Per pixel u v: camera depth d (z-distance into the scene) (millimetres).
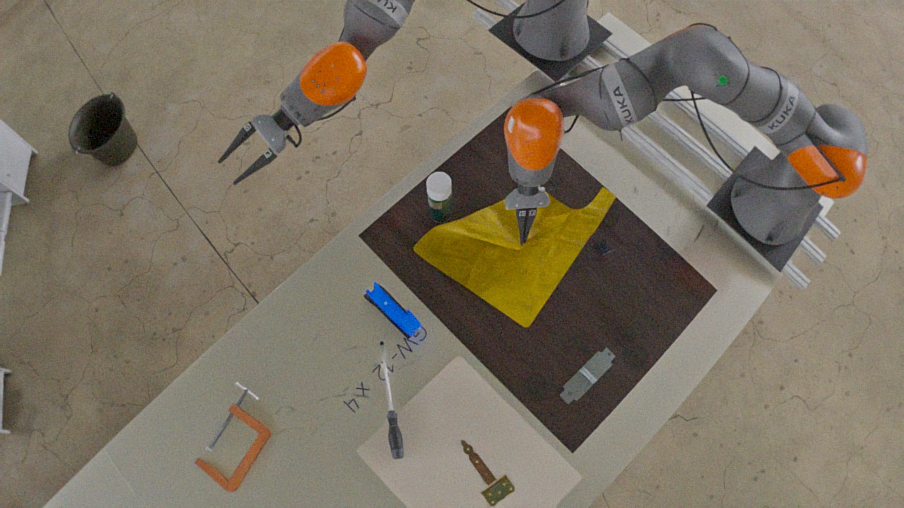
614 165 1659
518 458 1380
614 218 1600
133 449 1365
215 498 1331
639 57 1167
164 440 1378
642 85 1139
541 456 1381
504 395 1435
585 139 1688
